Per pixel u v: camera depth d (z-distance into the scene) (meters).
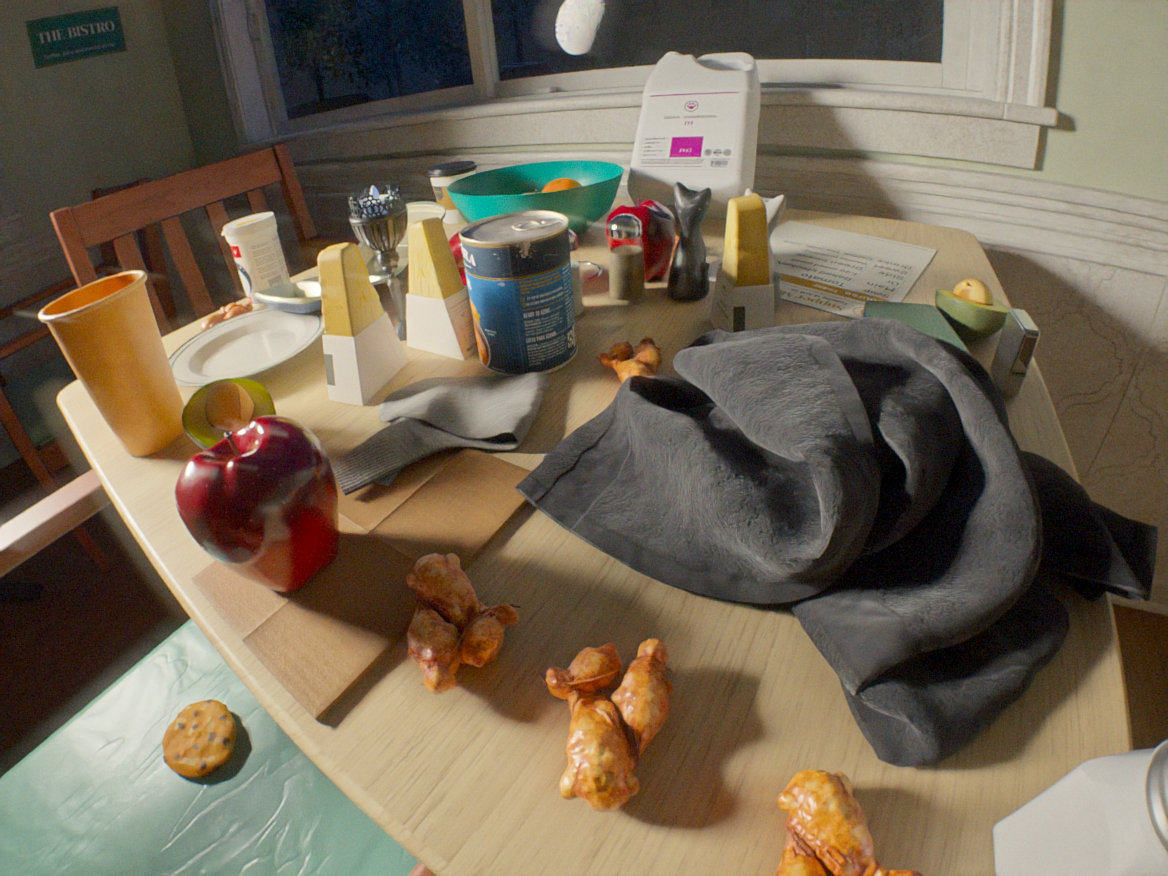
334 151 1.513
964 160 0.655
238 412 0.345
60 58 1.561
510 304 0.391
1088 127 0.514
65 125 1.653
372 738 0.178
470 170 0.865
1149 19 0.392
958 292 0.372
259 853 0.307
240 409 0.347
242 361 0.495
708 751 0.160
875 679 0.152
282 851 0.311
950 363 0.224
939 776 0.127
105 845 0.289
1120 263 0.539
